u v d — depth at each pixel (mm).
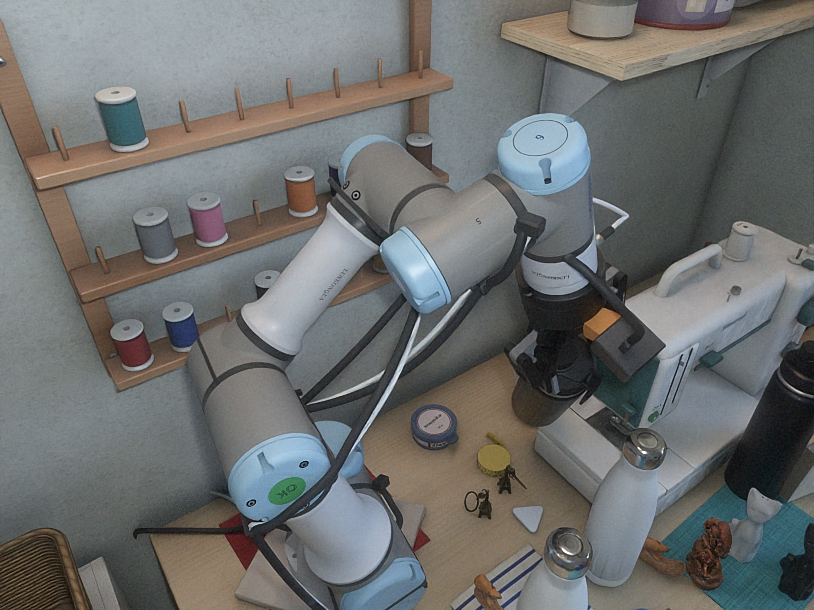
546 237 463
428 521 894
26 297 632
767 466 867
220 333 551
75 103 569
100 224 638
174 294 728
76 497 796
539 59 871
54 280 640
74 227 611
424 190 465
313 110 644
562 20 810
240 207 720
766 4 883
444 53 774
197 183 675
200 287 744
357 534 581
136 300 704
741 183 1288
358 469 718
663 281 830
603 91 985
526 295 544
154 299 717
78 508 806
